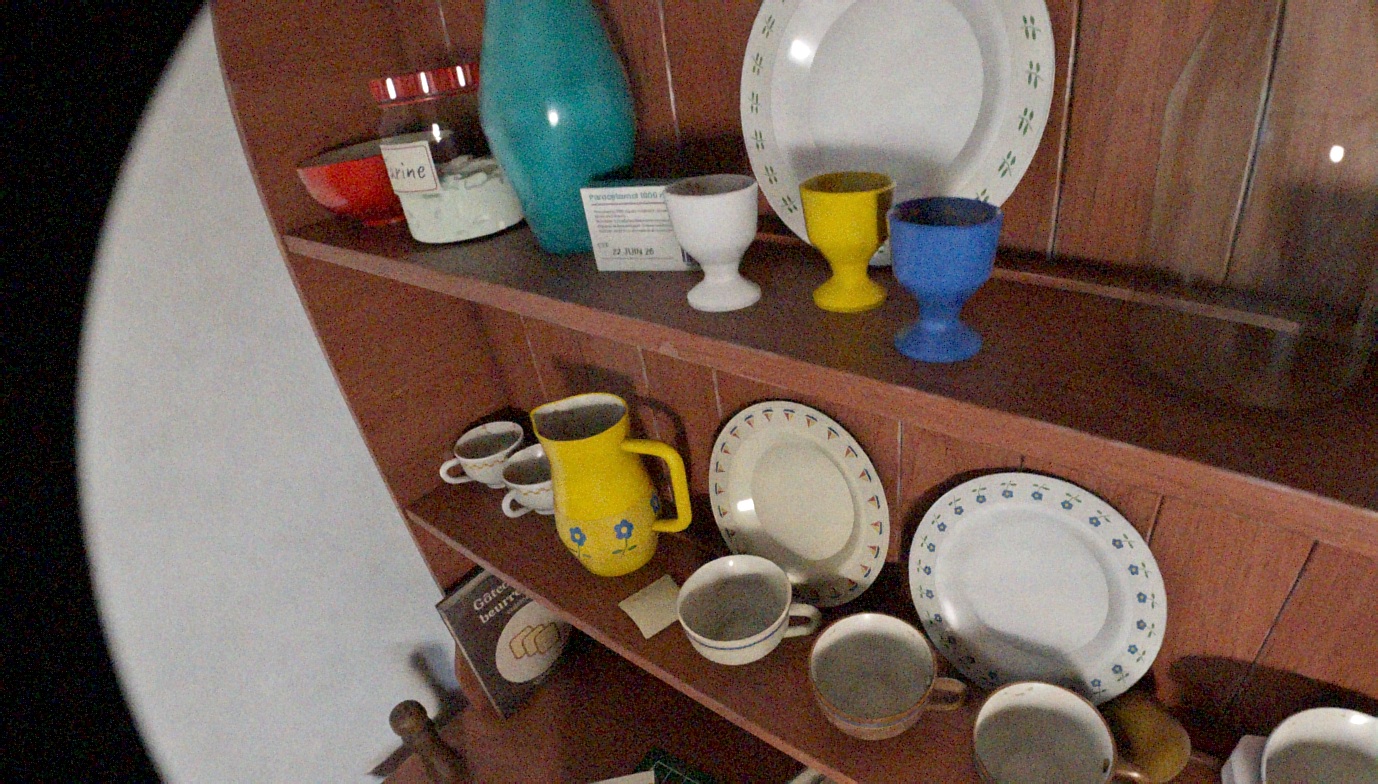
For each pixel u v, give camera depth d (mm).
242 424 656
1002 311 332
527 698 967
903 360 292
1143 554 440
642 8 454
